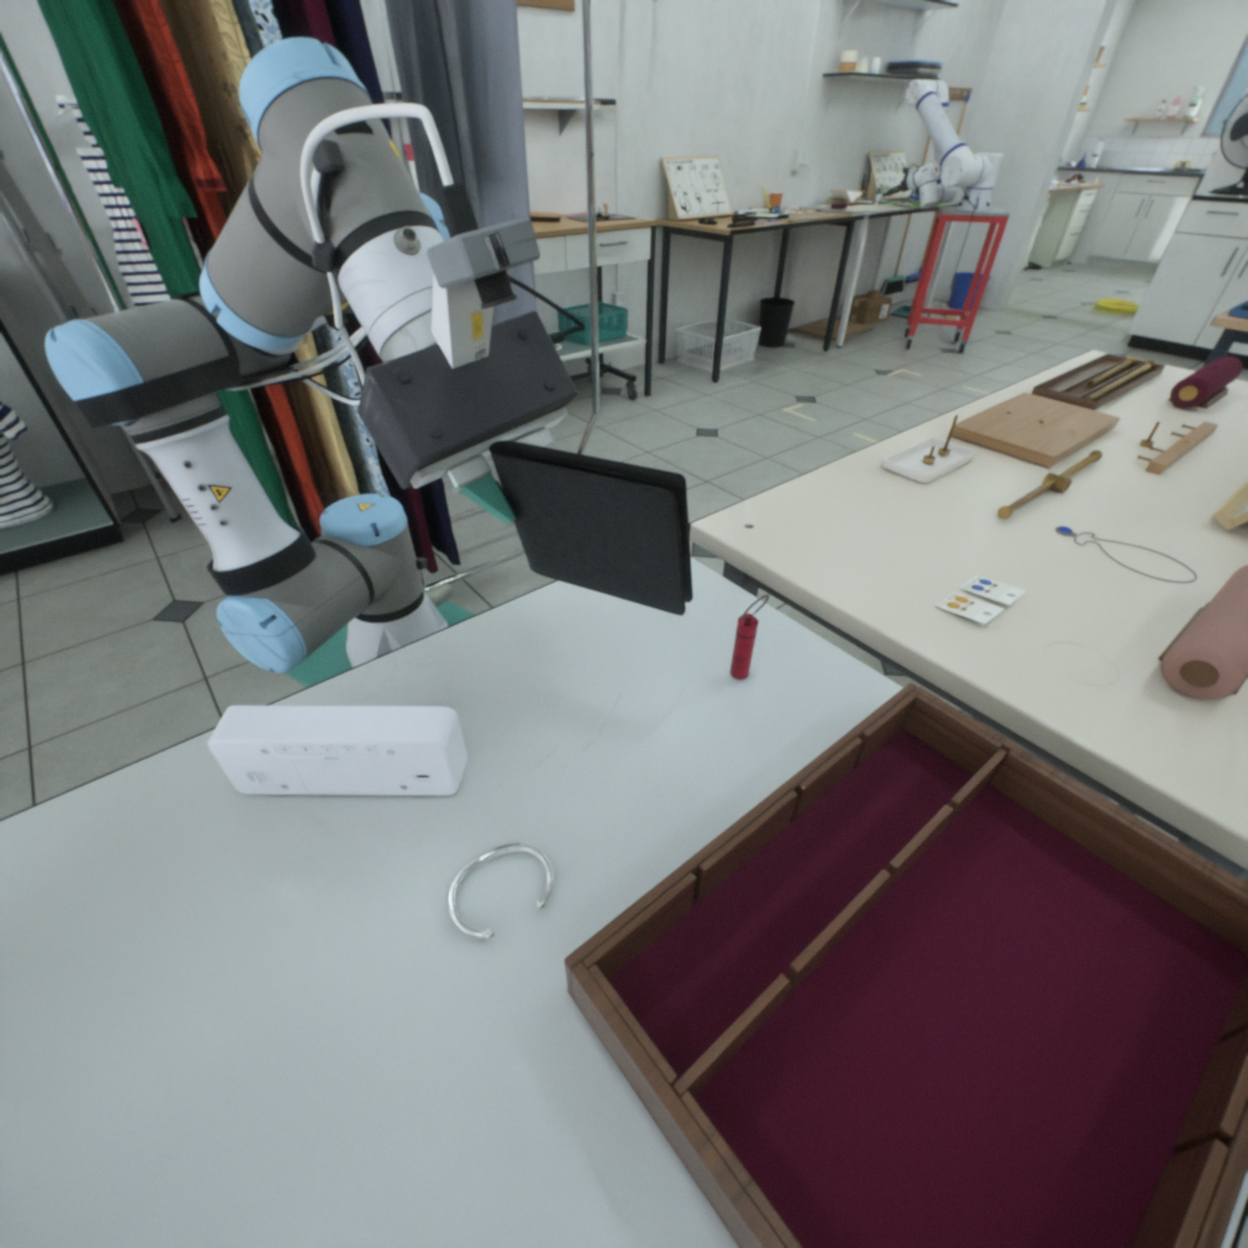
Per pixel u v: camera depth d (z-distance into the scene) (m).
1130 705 0.511
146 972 0.347
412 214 0.321
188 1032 0.324
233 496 0.544
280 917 0.372
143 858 0.401
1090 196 6.599
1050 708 0.508
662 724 0.493
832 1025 0.323
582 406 3.447
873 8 3.815
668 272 3.738
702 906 0.372
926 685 0.614
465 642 0.570
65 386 0.482
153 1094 0.304
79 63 1.126
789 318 4.279
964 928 0.362
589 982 0.305
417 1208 0.272
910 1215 0.267
